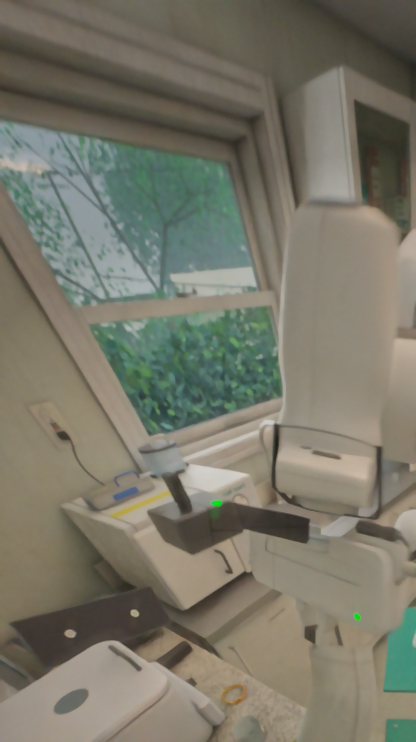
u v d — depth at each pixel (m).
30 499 1.019
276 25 1.095
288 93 1.144
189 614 1.102
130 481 1.021
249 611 1.115
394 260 0.215
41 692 0.626
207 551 1.052
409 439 0.306
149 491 1.053
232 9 1.000
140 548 0.900
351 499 0.223
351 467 0.223
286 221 1.318
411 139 1.337
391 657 0.909
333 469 0.214
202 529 0.205
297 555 0.319
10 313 0.869
